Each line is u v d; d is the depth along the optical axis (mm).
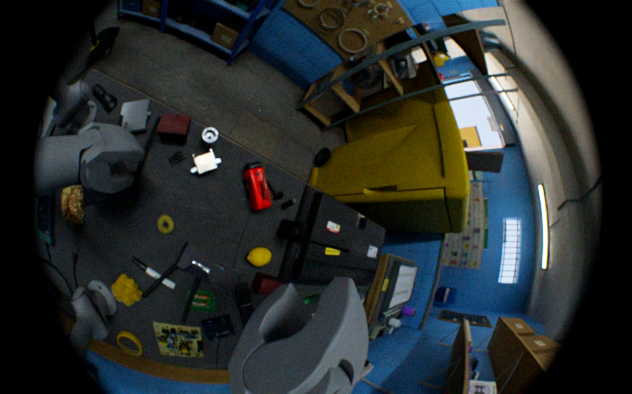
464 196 560
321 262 525
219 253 379
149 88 604
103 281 128
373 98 1559
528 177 1207
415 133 879
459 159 608
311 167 1619
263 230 468
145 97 219
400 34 888
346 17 696
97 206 146
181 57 717
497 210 1709
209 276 285
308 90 1461
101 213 156
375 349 729
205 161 338
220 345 329
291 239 429
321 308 103
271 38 981
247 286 406
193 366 242
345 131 1994
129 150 124
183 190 324
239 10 534
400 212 985
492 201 1828
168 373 153
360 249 669
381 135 1122
